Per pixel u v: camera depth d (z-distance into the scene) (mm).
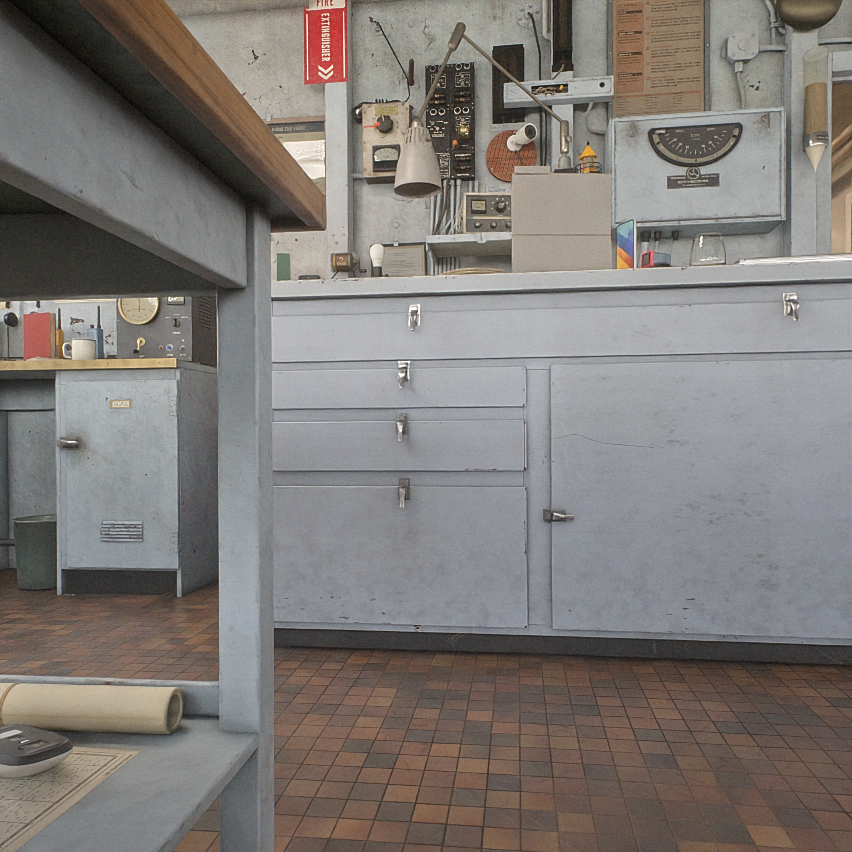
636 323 1826
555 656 1886
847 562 1761
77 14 404
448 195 2943
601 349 1837
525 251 1933
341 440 1923
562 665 1814
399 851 1022
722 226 2684
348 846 1035
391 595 1908
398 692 1635
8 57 386
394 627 1916
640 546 1822
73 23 413
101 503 2614
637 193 2675
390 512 1907
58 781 625
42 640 2075
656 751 1331
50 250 756
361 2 2980
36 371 2723
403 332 1901
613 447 1829
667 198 2661
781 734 1405
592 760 1296
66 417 2630
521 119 2901
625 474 1826
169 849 537
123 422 2602
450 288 1855
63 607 2464
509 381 1867
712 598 1801
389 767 1273
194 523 2699
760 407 1785
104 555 2613
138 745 694
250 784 721
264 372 737
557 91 2781
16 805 587
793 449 1776
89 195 456
